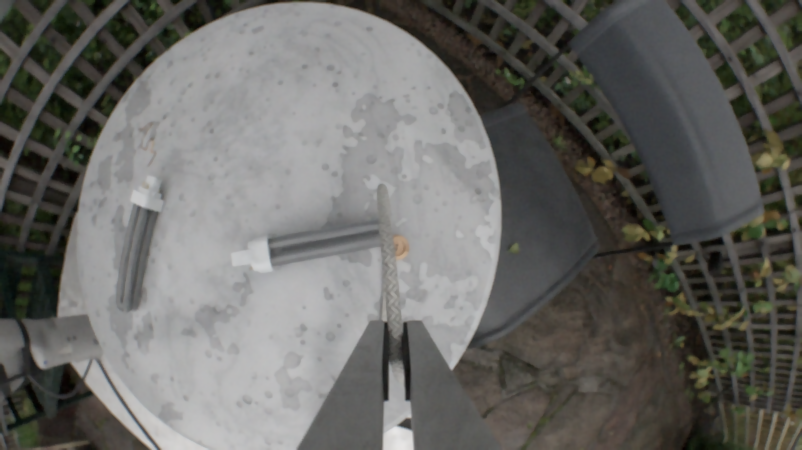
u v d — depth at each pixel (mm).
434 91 298
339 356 249
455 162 291
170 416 200
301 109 271
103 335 190
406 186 279
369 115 282
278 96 268
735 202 255
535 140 603
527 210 565
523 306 546
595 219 1183
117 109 223
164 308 220
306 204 261
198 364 220
